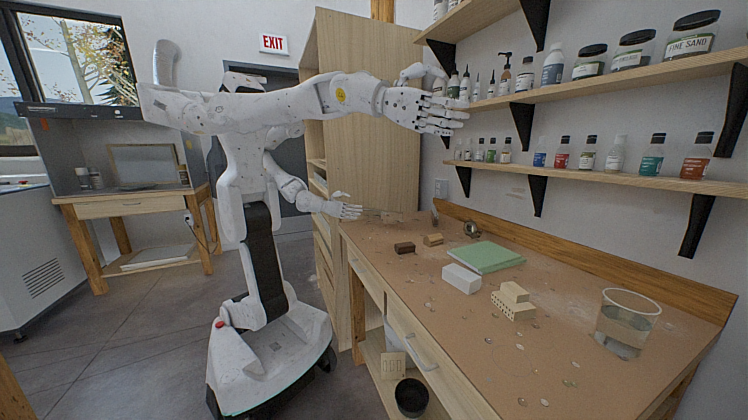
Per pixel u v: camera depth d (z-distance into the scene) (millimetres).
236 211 925
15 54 1971
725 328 533
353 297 1296
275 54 2703
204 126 641
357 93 494
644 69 505
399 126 1319
